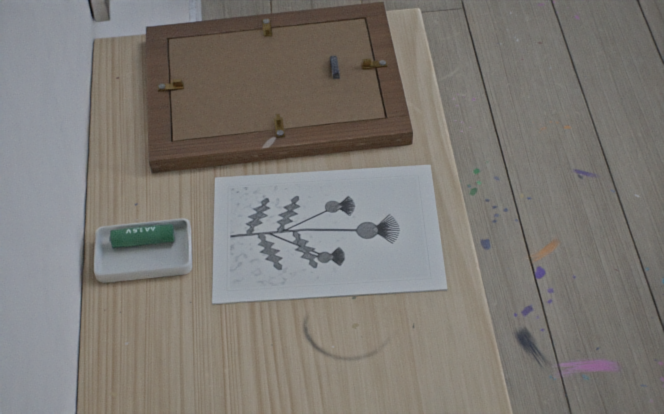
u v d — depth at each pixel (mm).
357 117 1013
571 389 2010
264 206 971
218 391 860
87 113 1045
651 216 2248
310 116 1016
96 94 1066
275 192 980
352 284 916
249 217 963
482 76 2513
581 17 2622
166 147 997
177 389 863
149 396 860
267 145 995
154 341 891
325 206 968
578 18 2620
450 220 956
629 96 2457
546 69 2519
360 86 1037
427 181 982
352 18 1096
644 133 2388
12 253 713
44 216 817
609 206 2268
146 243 940
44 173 832
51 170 858
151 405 855
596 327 2089
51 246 831
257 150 994
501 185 2312
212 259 939
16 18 791
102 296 920
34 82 829
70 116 959
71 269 897
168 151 994
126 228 941
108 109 1053
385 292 910
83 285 928
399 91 1031
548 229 2237
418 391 854
